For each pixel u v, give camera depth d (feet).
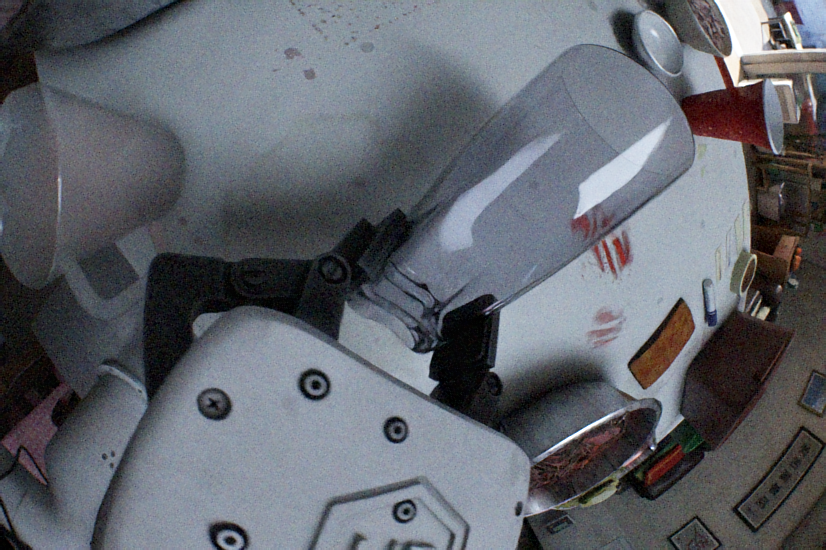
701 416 1.246
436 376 0.381
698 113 0.602
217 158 0.476
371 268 0.273
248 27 0.381
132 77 0.323
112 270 0.611
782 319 4.284
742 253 1.069
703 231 0.893
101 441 0.415
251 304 0.210
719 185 0.843
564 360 0.897
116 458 0.446
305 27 0.418
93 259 0.570
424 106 0.543
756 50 3.226
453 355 0.375
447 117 0.562
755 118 0.394
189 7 0.300
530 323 0.798
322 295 0.228
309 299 0.218
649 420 0.818
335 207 0.577
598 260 0.779
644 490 3.789
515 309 0.767
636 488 4.087
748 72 3.243
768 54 2.278
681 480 3.725
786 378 3.243
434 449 0.170
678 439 2.226
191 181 0.475
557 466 0.802
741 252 1.075
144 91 0.354
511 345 0.810
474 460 0.187
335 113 0.509
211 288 0.180
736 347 1.078
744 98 0.403
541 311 0.792
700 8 0.386
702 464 3.649
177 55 0.350
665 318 0.997
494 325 0.380
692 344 1.192
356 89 0.500
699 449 3.654
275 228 0.561
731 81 2.655
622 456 0.909
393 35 0.469
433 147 0.579
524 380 0.882
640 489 3.879
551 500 0.912
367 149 0.551
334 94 0.494
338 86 0.490
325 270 0.245
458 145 0.588
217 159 0.477
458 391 0.338
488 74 0.542
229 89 0.429
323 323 0.216
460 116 0.566
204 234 0.521
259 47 0.410
